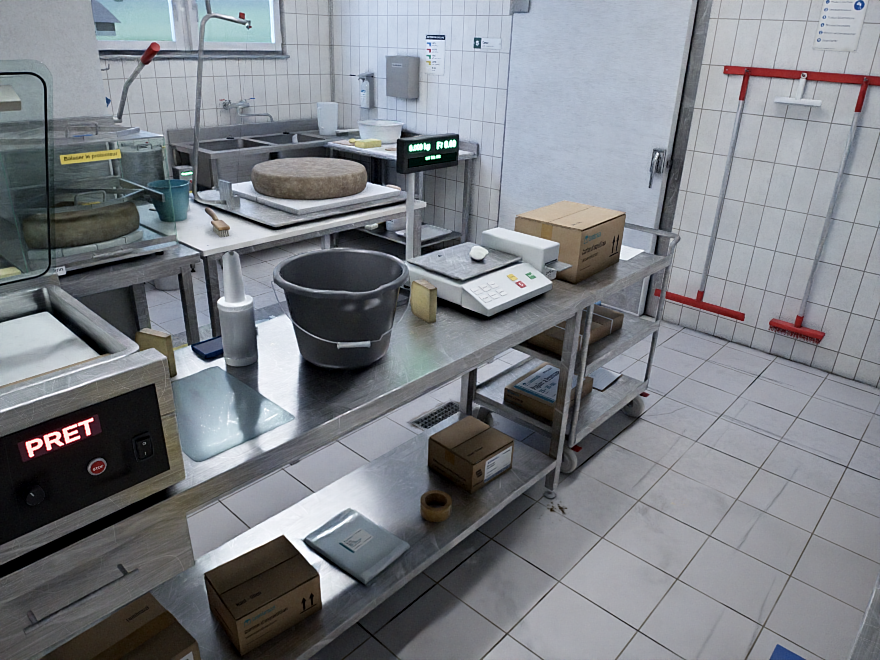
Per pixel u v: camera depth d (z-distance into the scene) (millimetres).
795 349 3804
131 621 1556
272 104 5528
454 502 2246
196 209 3096
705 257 4022
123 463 1074
